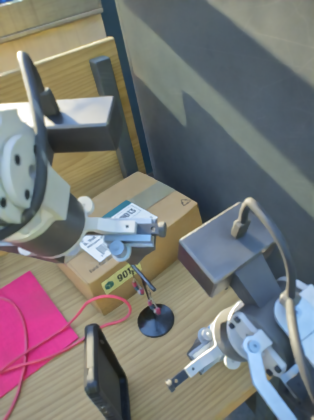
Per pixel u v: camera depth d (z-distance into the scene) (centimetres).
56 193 21.0
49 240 23.5
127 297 56.0
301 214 45.8
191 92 53.7
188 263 27.1
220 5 40.1
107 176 74.0
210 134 54.9
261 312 24.9
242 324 26.0
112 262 51.2
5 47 80.7
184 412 42.2
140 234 27.5
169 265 60.2
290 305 22.8
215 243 26.2
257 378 22.5
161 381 45.5
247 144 48.2
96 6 85.2
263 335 24.3
